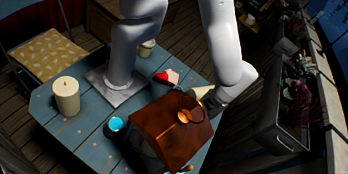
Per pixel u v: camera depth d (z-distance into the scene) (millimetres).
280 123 632
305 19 1586
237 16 3832
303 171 564
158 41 2166
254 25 2426
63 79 504
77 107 576
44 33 1003
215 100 584
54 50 948
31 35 1334
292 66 896
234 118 1554
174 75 839
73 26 1735
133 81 773
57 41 992
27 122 1075
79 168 1063
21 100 1134
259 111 769
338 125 592
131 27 511
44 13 1313
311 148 605
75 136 558
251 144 1014
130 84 745
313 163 549
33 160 969
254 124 730
